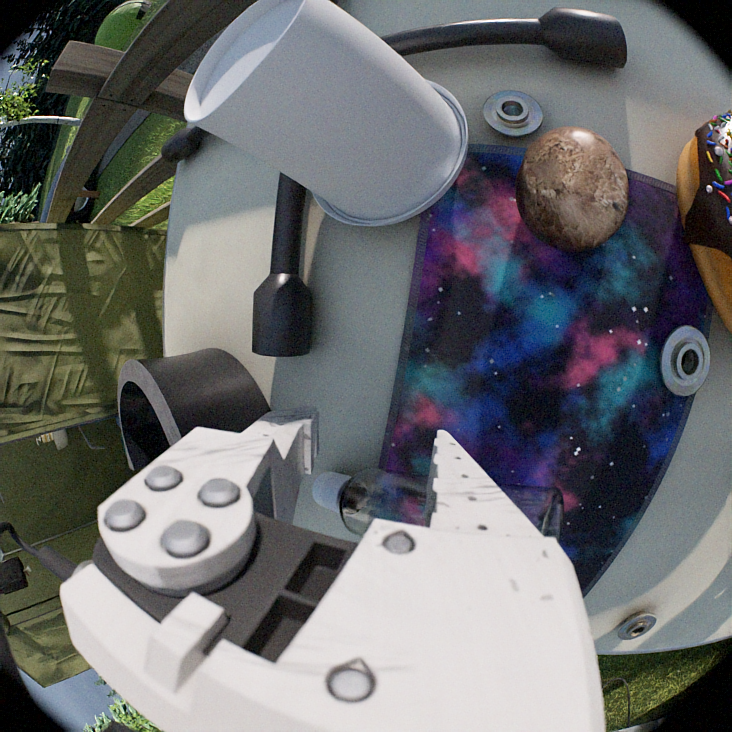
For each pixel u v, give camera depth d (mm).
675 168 64
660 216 75
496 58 94
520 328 117
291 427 88
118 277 986
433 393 141
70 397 857
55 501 1540
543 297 110
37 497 1378
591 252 96
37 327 697
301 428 90
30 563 1034
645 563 89
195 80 64
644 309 87
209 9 179
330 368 172
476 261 122
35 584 896
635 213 81
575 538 110
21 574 709
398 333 149
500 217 113
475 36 81
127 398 197
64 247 737
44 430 744
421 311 138
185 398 158
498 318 121
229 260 205
